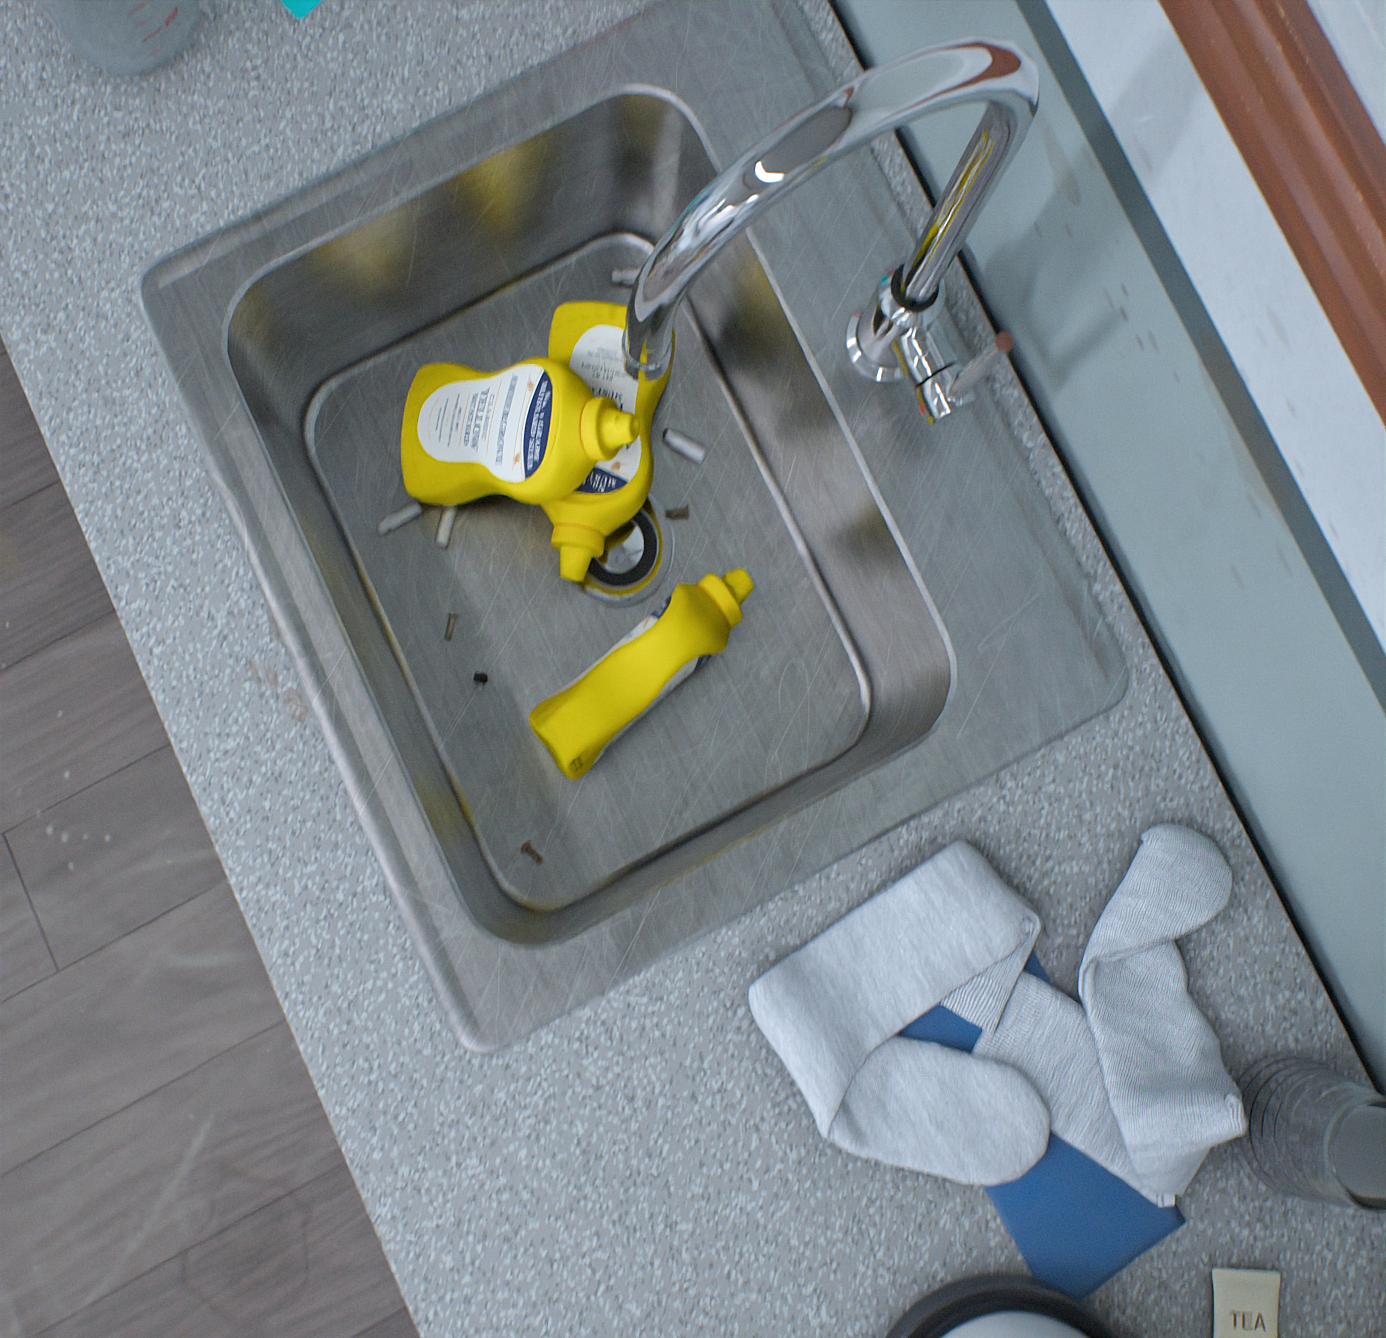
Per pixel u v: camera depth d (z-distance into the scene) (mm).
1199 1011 830
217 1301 1690
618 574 1040
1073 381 845
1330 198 548
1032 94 579
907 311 885
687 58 904
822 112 523
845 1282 819
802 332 883
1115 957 817
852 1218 824
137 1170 1707
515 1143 828
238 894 844
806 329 884
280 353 974
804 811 849
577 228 1040
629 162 981
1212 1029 837
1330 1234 823
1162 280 710
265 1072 1721
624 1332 816
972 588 865
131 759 1765
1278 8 539
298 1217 1701
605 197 1018
